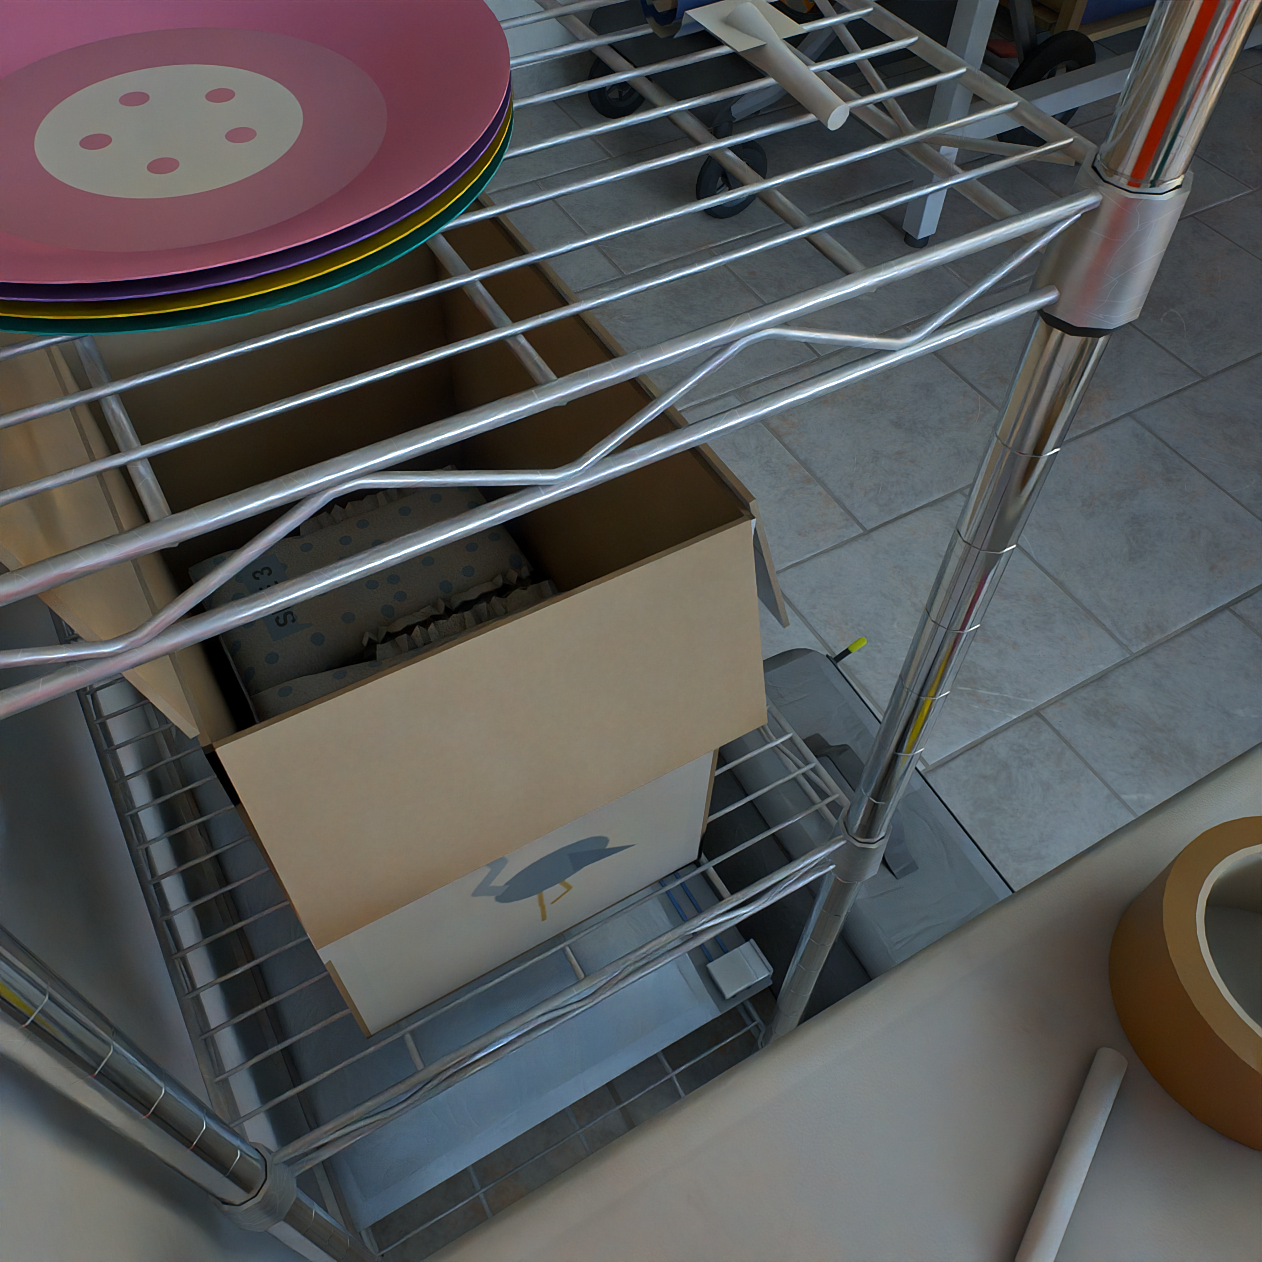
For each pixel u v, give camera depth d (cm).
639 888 59.6
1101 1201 35.0
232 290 23.5
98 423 56.3
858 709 101.3
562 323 47.0
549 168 208.1
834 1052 37.5
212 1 32.4
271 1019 103.9
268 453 63.1
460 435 24.3
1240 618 144.8
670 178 206.8
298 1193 56.7
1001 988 39.1
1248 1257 34.1
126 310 23.0
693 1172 35.2
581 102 223.4
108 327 23.3
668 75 188.8
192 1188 53.1
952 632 46.1
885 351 30.8
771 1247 34.0
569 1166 102.8
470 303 57.0
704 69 185.6
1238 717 135.1
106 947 57.2
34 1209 33.8
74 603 27.3
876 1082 37.0
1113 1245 34.2
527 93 220.7
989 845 123.8
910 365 174.9
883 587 146.6
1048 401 36.0
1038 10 239.0
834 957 92.3
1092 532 153.5
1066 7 226.5
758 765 97.3
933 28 197.2
